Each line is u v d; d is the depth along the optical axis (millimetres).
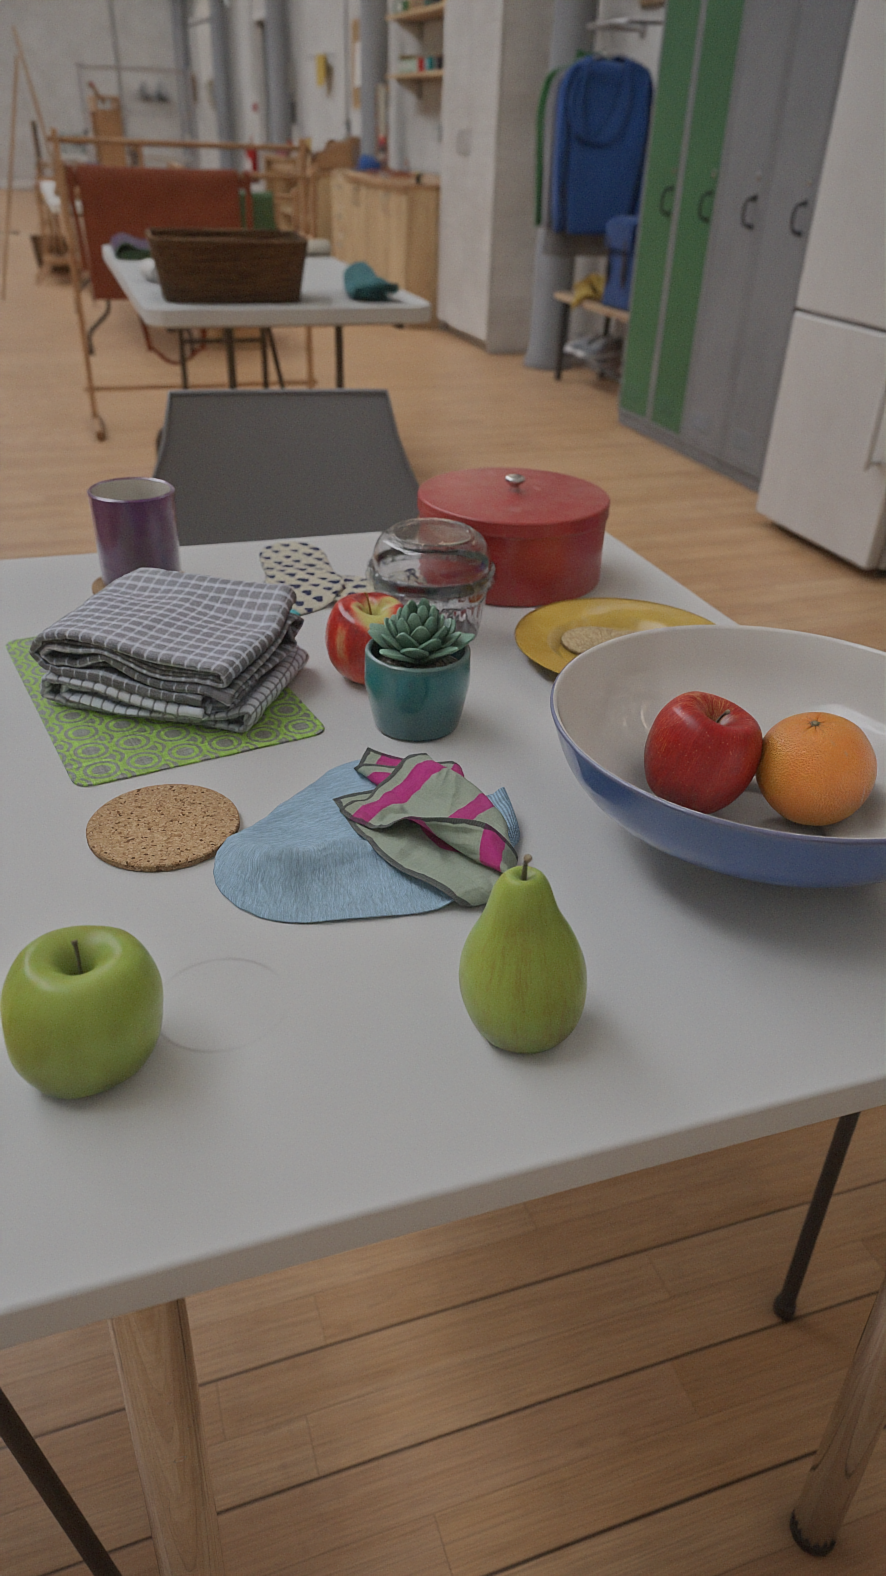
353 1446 1100
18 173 17260
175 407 1594
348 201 7909
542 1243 1303
